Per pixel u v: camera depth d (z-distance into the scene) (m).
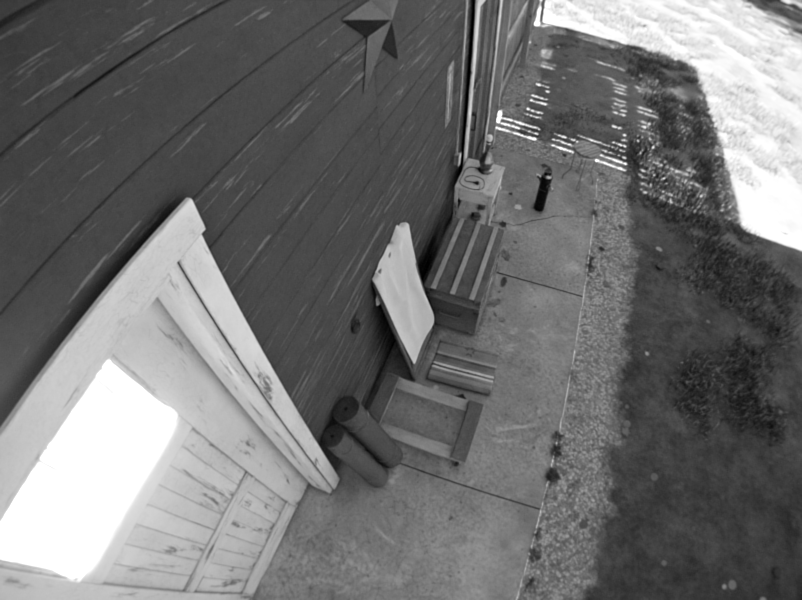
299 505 2.769
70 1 0.554
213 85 0.957
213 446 1.629
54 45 0.559
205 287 1.076
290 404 1.785
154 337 1.172
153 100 0.805
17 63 0.510
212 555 1.764
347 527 2.681
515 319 3.695
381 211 2.389
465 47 3.142
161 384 1.243
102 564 1.079
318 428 2.352
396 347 3.550
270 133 1.239
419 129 2.634
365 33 1.578
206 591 1.793
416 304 3.183
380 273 2.602
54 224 0.667
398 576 2.480
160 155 0.871
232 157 1.115
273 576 2.463
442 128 3.154
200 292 1.064
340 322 2.250
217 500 1.741
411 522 2.701
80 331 0.723
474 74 3.471
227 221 1.171
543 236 4.294
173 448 1.362
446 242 3.631
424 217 3.381
